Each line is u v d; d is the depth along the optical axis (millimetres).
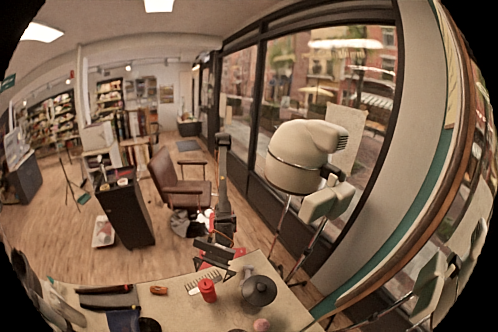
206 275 574
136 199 1119
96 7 480
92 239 1200
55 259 659
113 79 3568
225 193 621
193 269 1253
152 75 4105
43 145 2538
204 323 374
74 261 827
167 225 1702
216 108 2909
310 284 1141
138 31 1433
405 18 245
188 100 5244
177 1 917
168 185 1465
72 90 2834
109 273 941
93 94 3442
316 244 1165
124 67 3659
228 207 577
